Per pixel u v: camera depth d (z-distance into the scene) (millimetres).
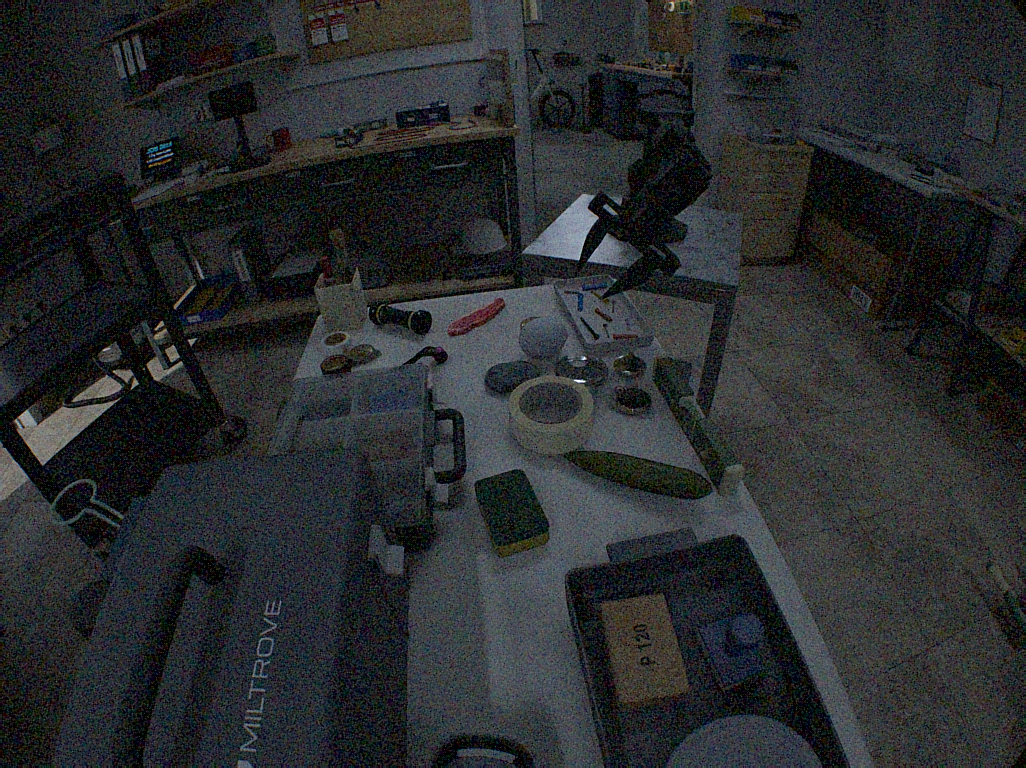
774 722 264
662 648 368
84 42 1750
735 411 1640
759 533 475
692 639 395
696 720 336
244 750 202
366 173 1816
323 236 2614
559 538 508
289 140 2031
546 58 6014
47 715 894
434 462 615
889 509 1206
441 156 1801
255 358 2252
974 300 1338
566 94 6006
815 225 2338
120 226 1809
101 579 573
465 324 855
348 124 2262
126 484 1363
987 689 693
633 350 762
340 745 218
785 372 1776
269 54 1800
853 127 2131
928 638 868
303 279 2215
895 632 914
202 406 1656
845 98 2204
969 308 1371
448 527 534
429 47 2067
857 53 2025
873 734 741
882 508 1214
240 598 278
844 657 910
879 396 1595
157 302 1329
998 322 1338
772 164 2142
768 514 1285
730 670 354
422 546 502
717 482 525
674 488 504
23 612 1159
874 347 1839
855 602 1013
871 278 1959
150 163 2069
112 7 1679
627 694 342
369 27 1972
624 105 5147
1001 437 1301
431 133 1808
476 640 426
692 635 398
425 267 2364
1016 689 648
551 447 598
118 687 224
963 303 1446
